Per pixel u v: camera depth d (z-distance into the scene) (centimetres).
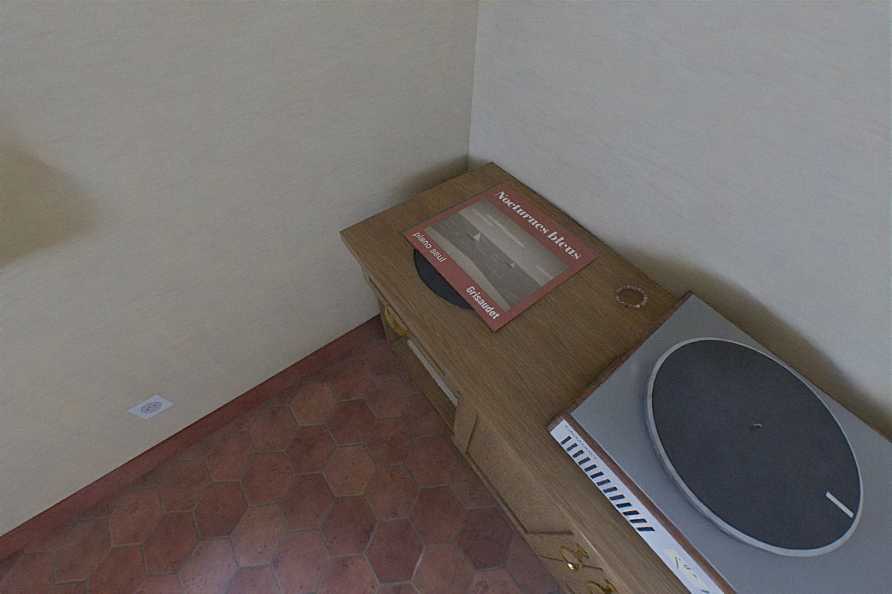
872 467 42.1
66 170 50.9
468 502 106.9
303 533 101.0
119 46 45.9
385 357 137.1
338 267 105.3
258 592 92.0
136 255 66.0
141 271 68.6
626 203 70.7
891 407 48.1
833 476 39.5
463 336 65.2
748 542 36.0
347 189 88.4
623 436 45.1
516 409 57.0
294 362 123.0
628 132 62.9
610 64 59.3
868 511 39.1
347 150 80.8
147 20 45.9
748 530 36.4
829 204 44.0
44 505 91.9
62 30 41.5
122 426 91.8
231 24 52.1
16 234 51.8
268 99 62.9
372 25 65.3
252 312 95.4
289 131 69.4
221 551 97.5
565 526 61.1
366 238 80.2
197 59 52.4
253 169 69.9
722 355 49.7
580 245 77.8
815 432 42.8
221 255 78.1
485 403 57.6
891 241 40.5
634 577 43.1
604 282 73.1
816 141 42.2
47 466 84.2
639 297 70.8
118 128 51.8
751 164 49.4
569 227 83.1
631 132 62.5
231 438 117.2
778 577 35.5
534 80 74.2
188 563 95.4
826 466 40.2
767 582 35.3
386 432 119.8
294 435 118.5
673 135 56.7
